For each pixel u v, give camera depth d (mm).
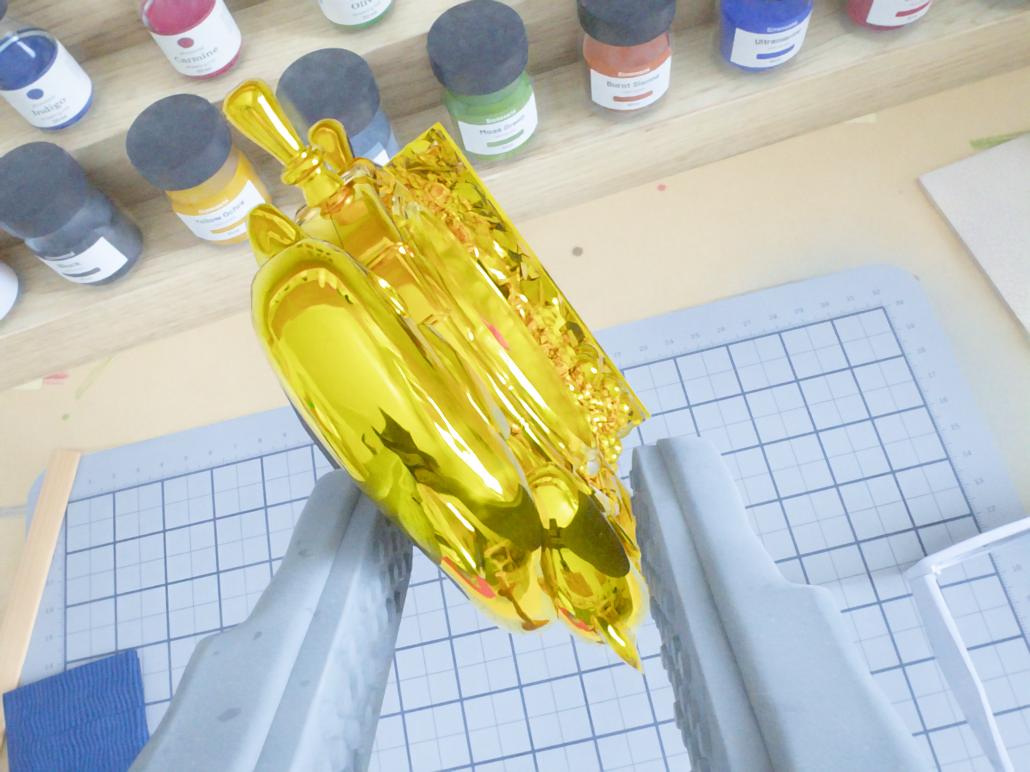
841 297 361
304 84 312
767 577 73
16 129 346
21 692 332
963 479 324
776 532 326
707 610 70
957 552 275
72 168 314
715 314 365
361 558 84
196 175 312
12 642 346
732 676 62
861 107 391
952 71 384
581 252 389
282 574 83
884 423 337
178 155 306
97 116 342
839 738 54
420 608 332
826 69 359
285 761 59
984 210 367
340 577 81
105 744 320
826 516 326
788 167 393
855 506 326
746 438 342
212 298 381
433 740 312
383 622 87
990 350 346
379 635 88
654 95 346
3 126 347
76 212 318
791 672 61
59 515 364
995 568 310
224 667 69
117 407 388
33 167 314
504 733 310
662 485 91
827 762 53
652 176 395
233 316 400
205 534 355
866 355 349
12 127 346
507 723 311
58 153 315
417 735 313
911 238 371
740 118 371
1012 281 352
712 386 353
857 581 315
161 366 394
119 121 339
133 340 393
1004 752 255
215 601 343
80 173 319
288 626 73
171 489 366
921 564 278
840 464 333
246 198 338
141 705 326
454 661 322
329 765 64
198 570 349
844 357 350
